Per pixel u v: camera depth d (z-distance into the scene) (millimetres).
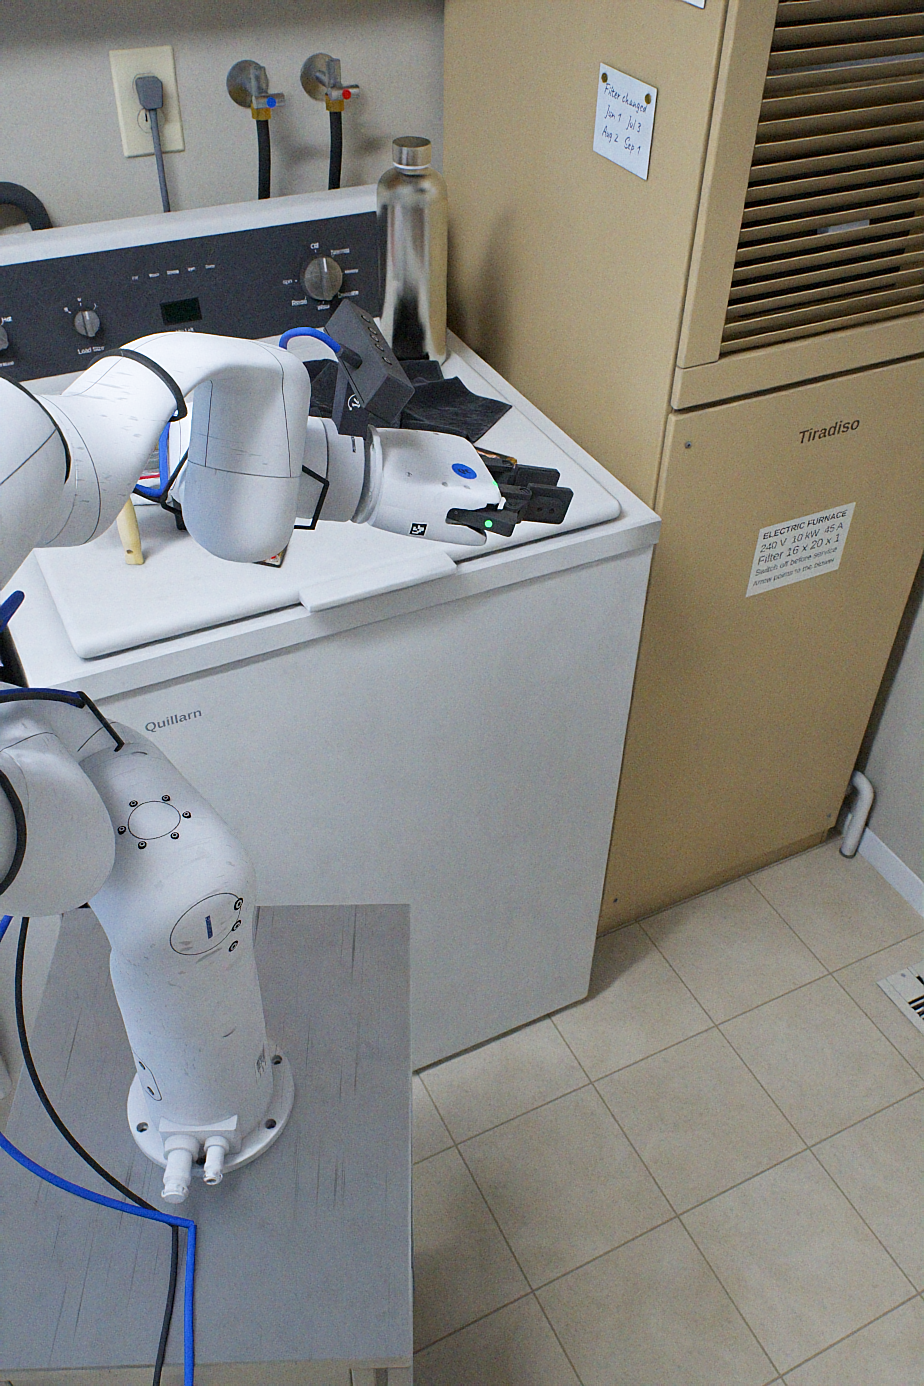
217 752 1253
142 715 1179
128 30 1467
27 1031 1410
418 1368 1527
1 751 660
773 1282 1619
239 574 1192
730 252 1289
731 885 2137
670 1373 1531
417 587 1238
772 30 1154
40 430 561
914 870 2090
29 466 553
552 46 1401
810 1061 1874
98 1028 989
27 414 556
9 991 1357
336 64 1544
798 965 2011
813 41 1196
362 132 1670
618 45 1290
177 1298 831
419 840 1493
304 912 1084
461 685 1361
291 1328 818
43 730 704
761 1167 1741
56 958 1040
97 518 676
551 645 1390
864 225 1413
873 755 2102
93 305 1502
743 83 1174
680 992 1964
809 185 1292
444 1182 1712
